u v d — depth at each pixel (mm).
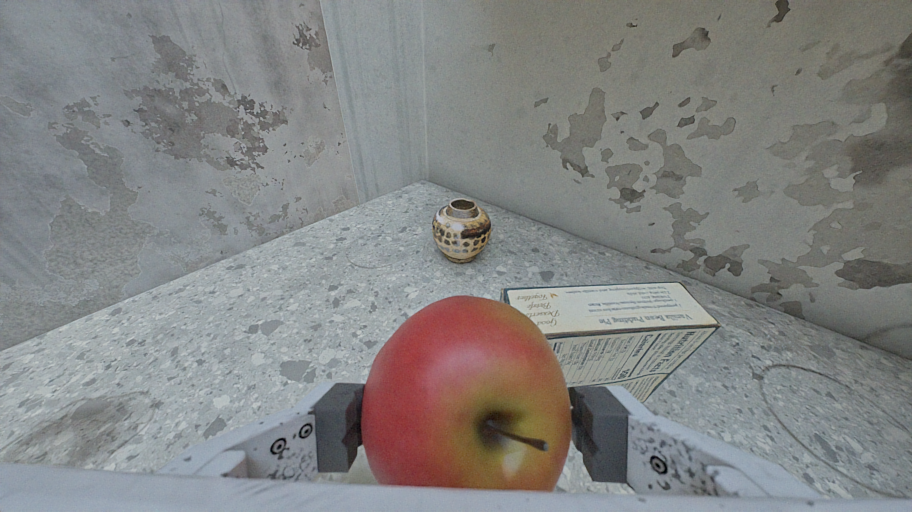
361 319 248
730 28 213
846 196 214
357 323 245
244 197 1383
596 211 345
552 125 331
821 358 226
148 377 200
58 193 940
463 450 59
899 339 230
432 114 437
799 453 171
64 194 950
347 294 273
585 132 312
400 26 400
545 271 308
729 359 224
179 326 237
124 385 195
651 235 318
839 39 185
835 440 177
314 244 339
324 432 72
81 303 1088
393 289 280
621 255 335
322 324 243
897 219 203
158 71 1003
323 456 73
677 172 276
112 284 1137
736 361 223
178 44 1014
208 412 183
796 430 182
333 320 247
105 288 1125
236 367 209
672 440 58
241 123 1254
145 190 1103
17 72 793
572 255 333
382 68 458
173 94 1056
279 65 1274
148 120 1033
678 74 244
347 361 215
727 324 253
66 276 1029
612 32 258
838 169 211
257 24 1158
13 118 818
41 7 781
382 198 443
